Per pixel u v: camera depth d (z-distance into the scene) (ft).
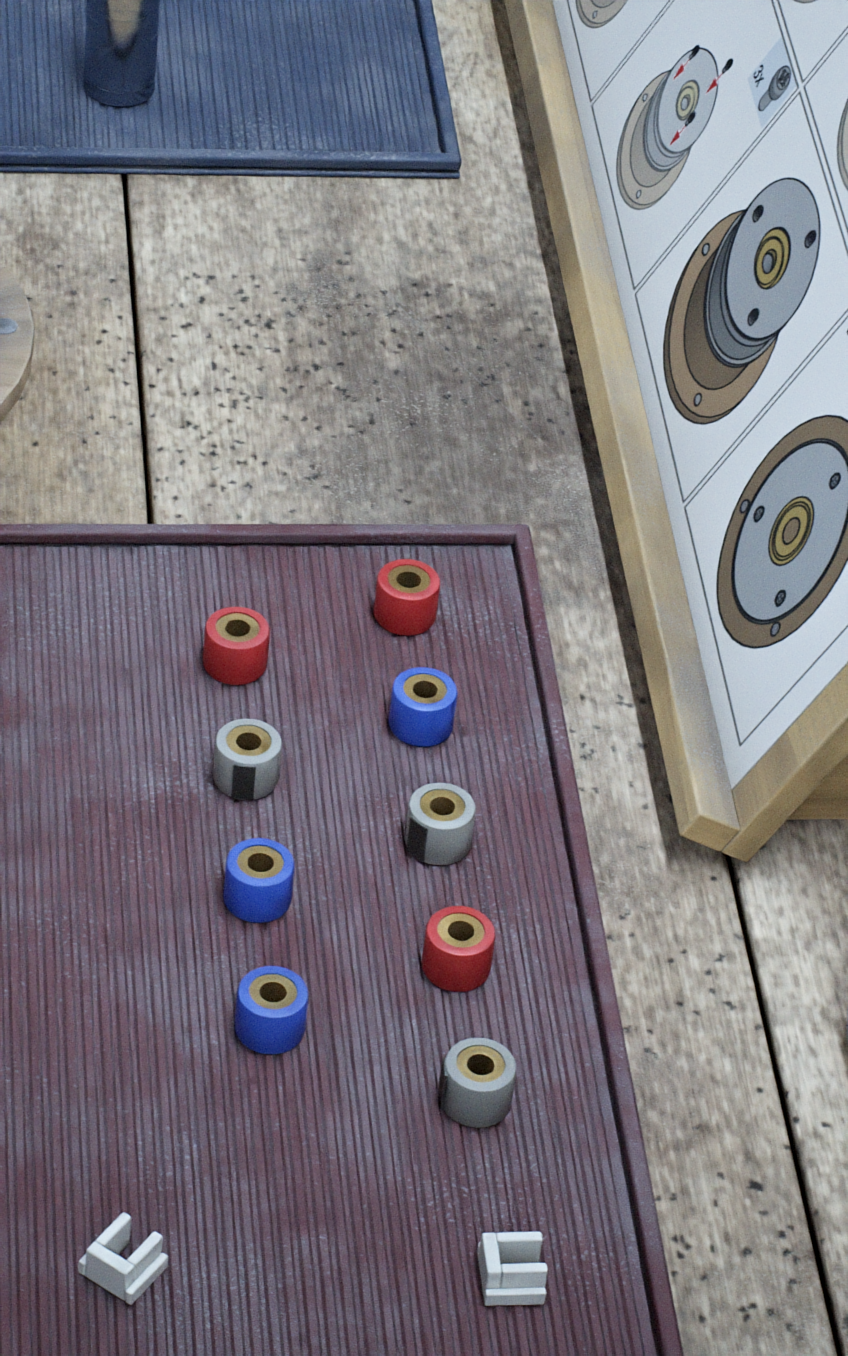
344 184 4.295
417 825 3.488
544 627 3.738
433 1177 3.243
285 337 4.081
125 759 3.575
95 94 4.347
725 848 3.528
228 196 4.259
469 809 3.501
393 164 4.300
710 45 4.130
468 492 3.919
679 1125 3.319
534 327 4.133
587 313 4.041
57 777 3.550
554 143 4.259
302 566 3.797
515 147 4.378
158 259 4.163
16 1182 3.197
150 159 4.262
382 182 4.305
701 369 3.887
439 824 3.483
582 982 3.423
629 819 3.590
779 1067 3.386
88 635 3.696
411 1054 3.338
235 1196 3.209
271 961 3.406
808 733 3.481
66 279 4.122
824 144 3.845
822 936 3.501
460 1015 3.377
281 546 3.817
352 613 3.753
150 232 4.197
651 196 4.116
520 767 3.614
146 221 4.211
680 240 4.025
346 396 4.017
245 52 4.459
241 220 4.228
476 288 4.175
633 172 4.172
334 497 3.895
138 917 3.429
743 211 3.934
